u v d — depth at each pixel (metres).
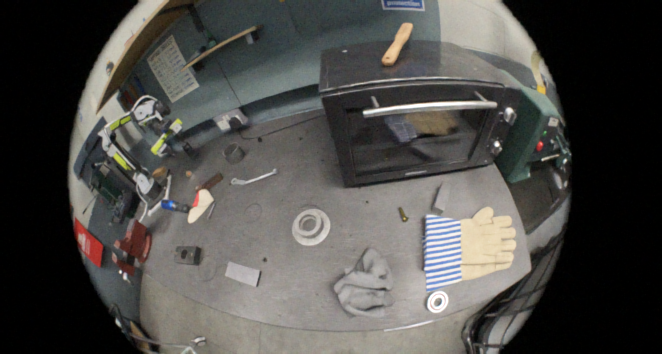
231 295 0.334
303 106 0.727
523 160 0.275
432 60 0.265
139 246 0.447
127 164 0.466
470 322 0.547
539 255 0.431
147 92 0.537
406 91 0.232
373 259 0.294
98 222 0.858
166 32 0.346
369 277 0.264
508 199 0.286
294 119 0.713
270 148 0.631
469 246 0.257
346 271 0.324
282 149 0.609
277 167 0.559
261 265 0.372
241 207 0.495
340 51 0.393
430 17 0.354
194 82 0.559
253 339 0.880
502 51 0.349
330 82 0.268
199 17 0.349
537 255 0.490
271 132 0.687
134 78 0.423
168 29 0.358
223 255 0.408
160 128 0.509
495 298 0.591
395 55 0.265
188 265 0.406
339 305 0.285
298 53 0.516
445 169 0.370
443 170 0.373
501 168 0.381
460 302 0.212
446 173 0.393
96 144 0.449
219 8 0.344
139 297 1.125
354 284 0.256
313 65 0.552
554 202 0.223
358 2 0.363
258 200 0.496
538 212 0.271
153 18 0.186
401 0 0.329
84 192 0.657
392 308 0.255
